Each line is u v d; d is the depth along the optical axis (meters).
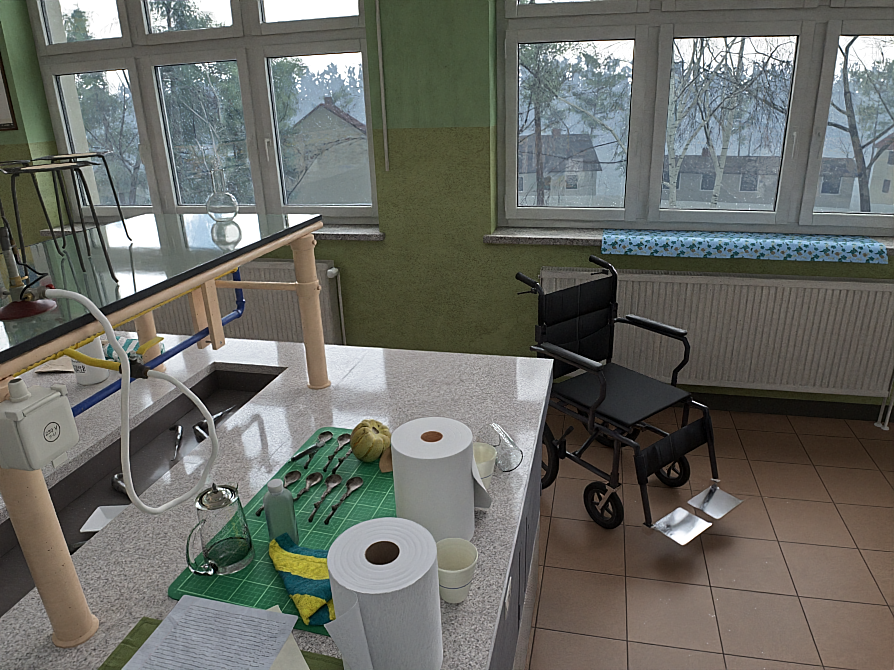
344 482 1.306
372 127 3.240
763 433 3.116
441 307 3.528
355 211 3.645
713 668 1.828
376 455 1.344
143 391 1.762
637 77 3.039
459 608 0.972
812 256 2.880
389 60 3.094
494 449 1.252
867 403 3.164
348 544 0.824
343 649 0.744
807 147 2.992
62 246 1.384
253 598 0.997
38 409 0.758
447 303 3.510
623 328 3.205
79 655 0.891
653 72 3.033
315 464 1.374
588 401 2.441
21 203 3.949
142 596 1.006
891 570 2.168
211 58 3.501
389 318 3.630
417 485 1.036
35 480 0.824
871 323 2.900
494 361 1.897
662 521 2.312
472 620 0.948
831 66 2.821
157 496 1.275
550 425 3.271
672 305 3.096
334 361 1.932
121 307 0.988
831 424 3.173
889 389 2.999
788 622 1.977
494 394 1.685
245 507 1.230
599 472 2.412
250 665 0.873
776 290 2.954
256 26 3.376
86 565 1.078
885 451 2.909
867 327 2.918
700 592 2.123
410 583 0.754
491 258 3.354
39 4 3.634
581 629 1.994
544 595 2.141
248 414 1.613
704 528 2.255
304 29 3.323
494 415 1.573
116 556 1.100
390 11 3.006
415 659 0.800
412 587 0.755
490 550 1.098
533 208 3.399
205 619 0.956
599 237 3.159
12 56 3.604
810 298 2.930
